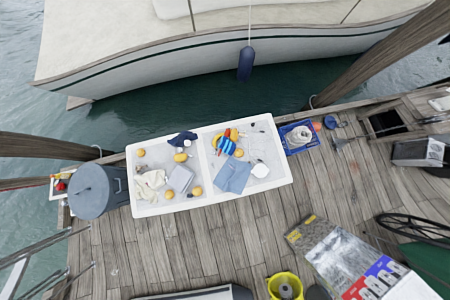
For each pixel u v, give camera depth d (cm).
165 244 134.5
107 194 82.8
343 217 137.6
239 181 93.9
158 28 122.2
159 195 92.1
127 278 123.5
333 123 163.2
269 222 139.5
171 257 130.9
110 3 141.7
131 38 121.4
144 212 89.2
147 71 162.1
